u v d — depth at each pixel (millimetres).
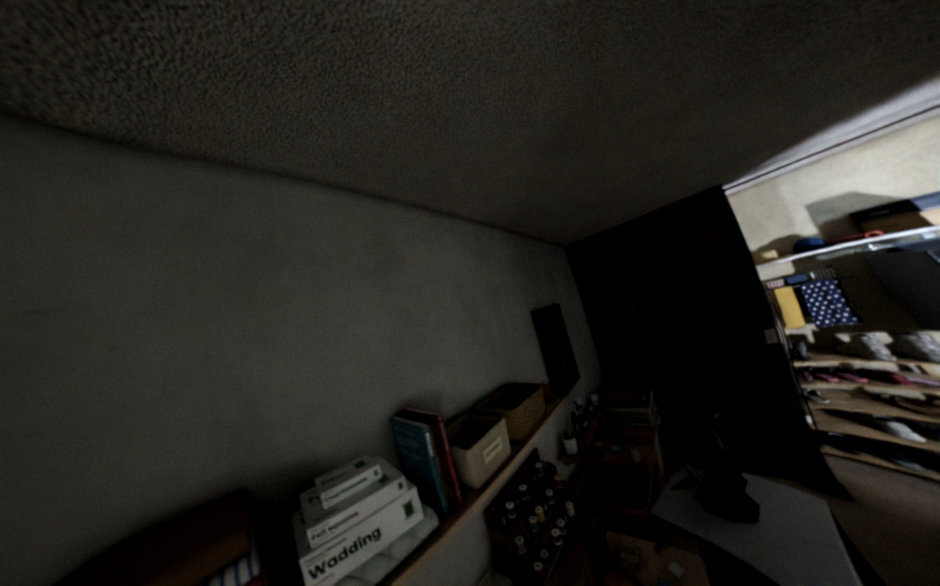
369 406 617
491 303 1169
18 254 283
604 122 704
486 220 1298
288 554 391
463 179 867
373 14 328
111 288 335
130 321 343
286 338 528
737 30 435
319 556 307
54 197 314
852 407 1241
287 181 629
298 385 516
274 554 376
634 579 644
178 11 255
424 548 405
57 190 317
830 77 643
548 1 353
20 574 240
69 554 254
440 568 590
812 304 1406
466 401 866
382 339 704
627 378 2066
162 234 406
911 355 1146
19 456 250
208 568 222
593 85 555
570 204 1339
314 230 650
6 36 255
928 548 983
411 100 507
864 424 1271
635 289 3597
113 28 256
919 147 1226
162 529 273
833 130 1024
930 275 1076
